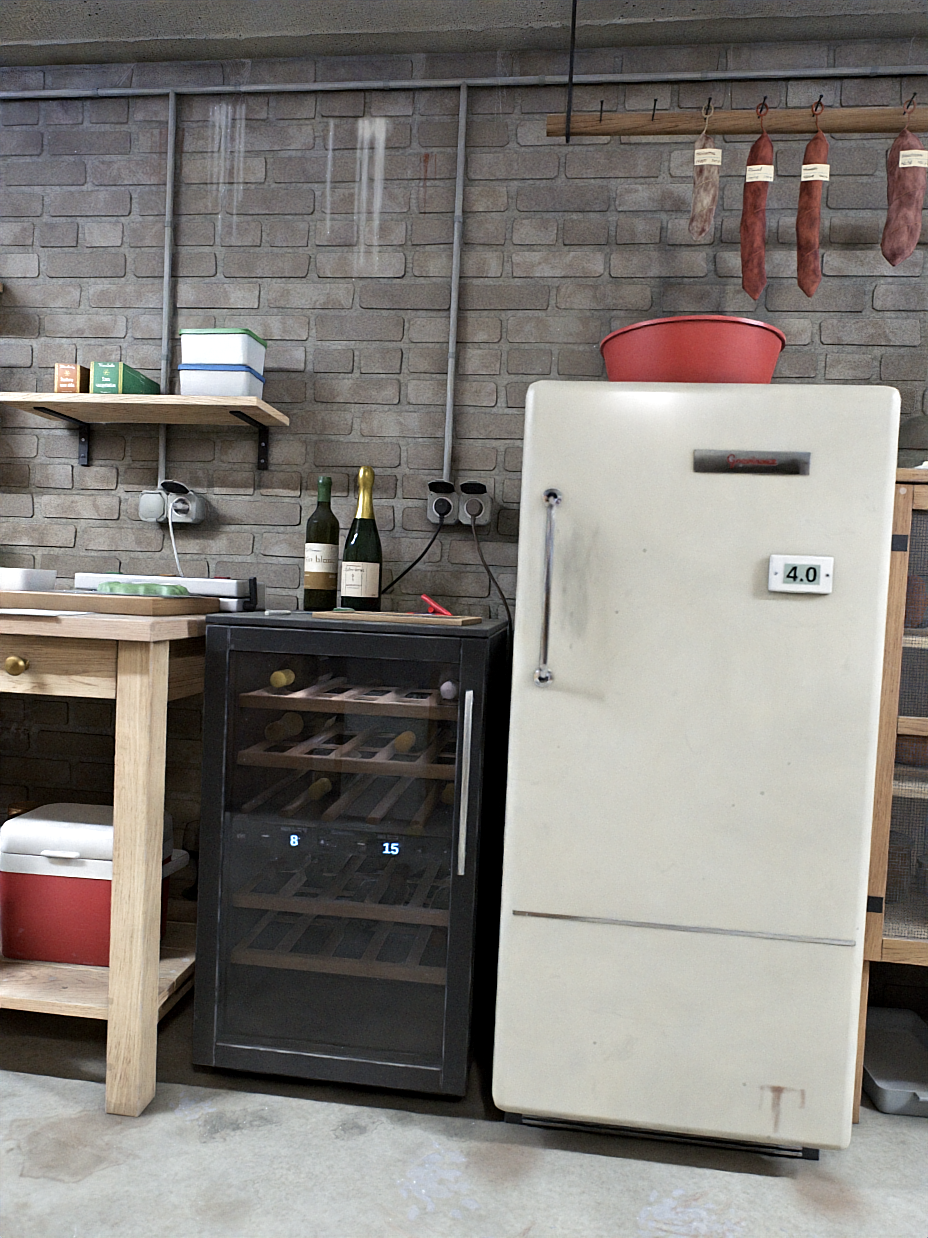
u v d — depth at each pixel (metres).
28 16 1.789
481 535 1.877
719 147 1.783
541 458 1.240
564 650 1.246
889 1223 1.189
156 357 1.950
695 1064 1.246
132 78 1.935
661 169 1.799
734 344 1.304
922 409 1.752
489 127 1.838
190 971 1.517
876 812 1.374
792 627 1.205
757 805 1.221
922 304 1.743
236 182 1.911
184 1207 1.158
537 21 1.732
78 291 1.969
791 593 1.203
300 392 1.912
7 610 1.339
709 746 1.226
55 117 1.959
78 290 1.968
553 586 1.245
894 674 1.362
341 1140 1.313
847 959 1.213
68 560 1.995
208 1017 1.401
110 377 1.729
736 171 1.777
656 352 1.331
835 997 1.217
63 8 1.758
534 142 1.826
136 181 1.939
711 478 1.211
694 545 1.218
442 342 1.870
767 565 1.206
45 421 1.989
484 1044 1.611
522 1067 1.278
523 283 1.844
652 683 1.232
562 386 1.235
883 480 1.182
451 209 1.854
